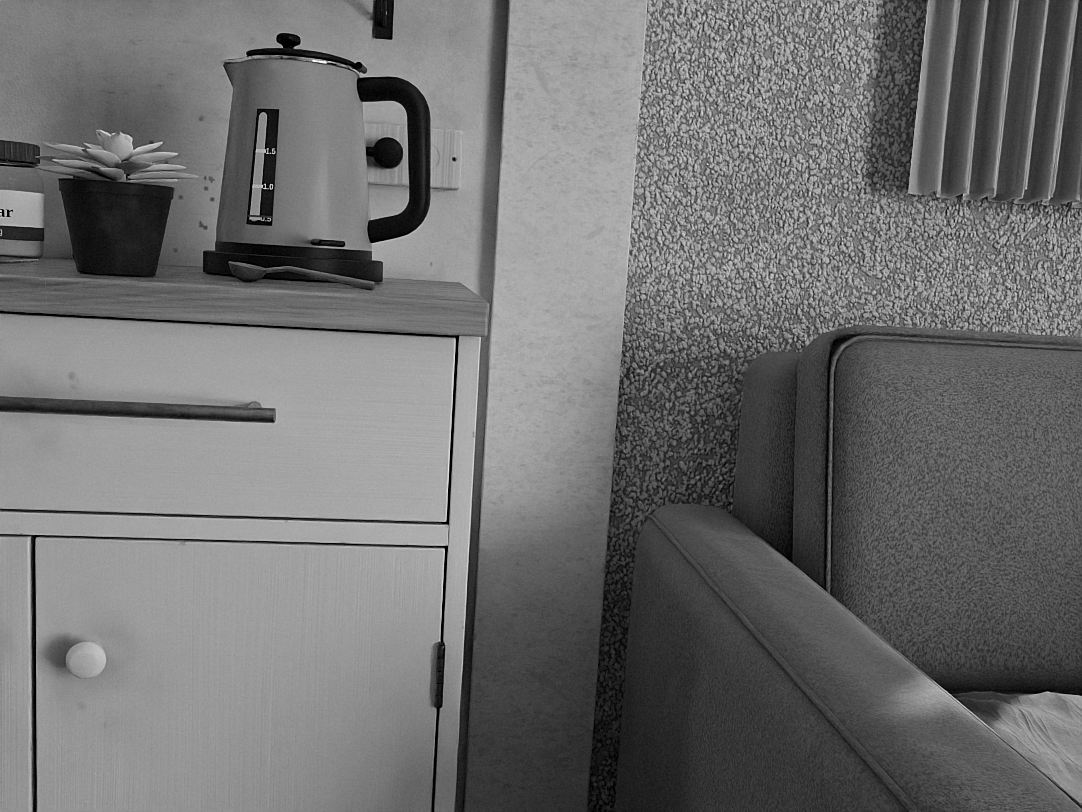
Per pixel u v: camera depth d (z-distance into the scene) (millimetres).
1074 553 1137
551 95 1283
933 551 1110
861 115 1355
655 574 1197
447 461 850
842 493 1121
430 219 1309
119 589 832
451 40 1281
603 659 1422
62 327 798
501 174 1290
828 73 1342
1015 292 1417
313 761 873
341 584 854
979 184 1342
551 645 1389
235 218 1002
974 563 1115
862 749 689
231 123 1021
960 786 623
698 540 1154
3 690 833
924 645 1106
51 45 1226
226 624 847
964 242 1399
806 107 1345
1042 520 1131
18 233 1125
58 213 1254
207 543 836
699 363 1378
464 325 815
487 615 1372
